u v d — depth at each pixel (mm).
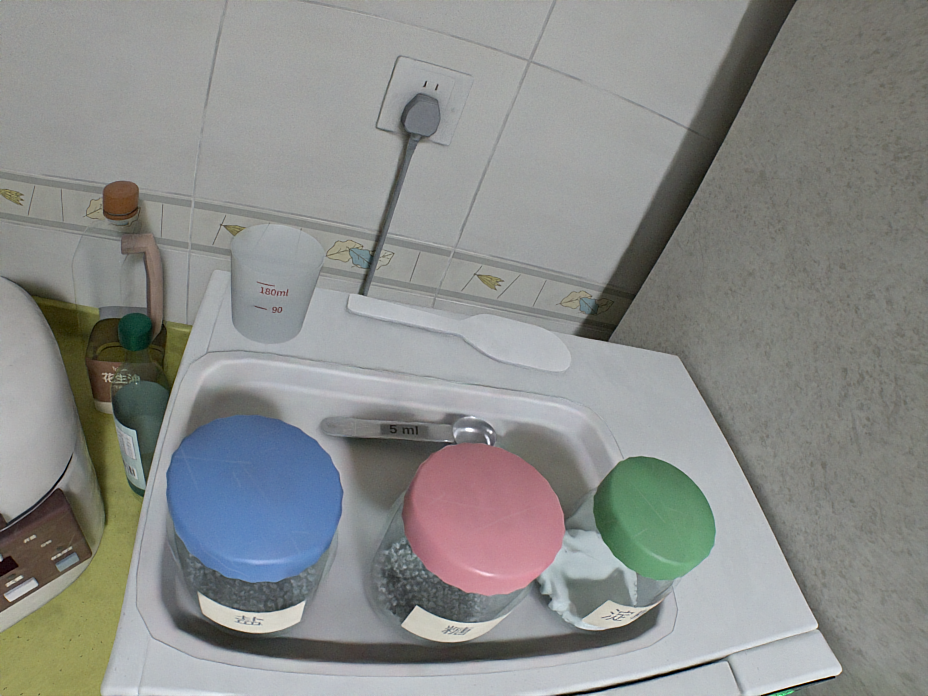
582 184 638
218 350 340
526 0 481
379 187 606
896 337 309
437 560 190
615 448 372
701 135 607
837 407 353
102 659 373
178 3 421
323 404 336
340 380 343
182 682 179
